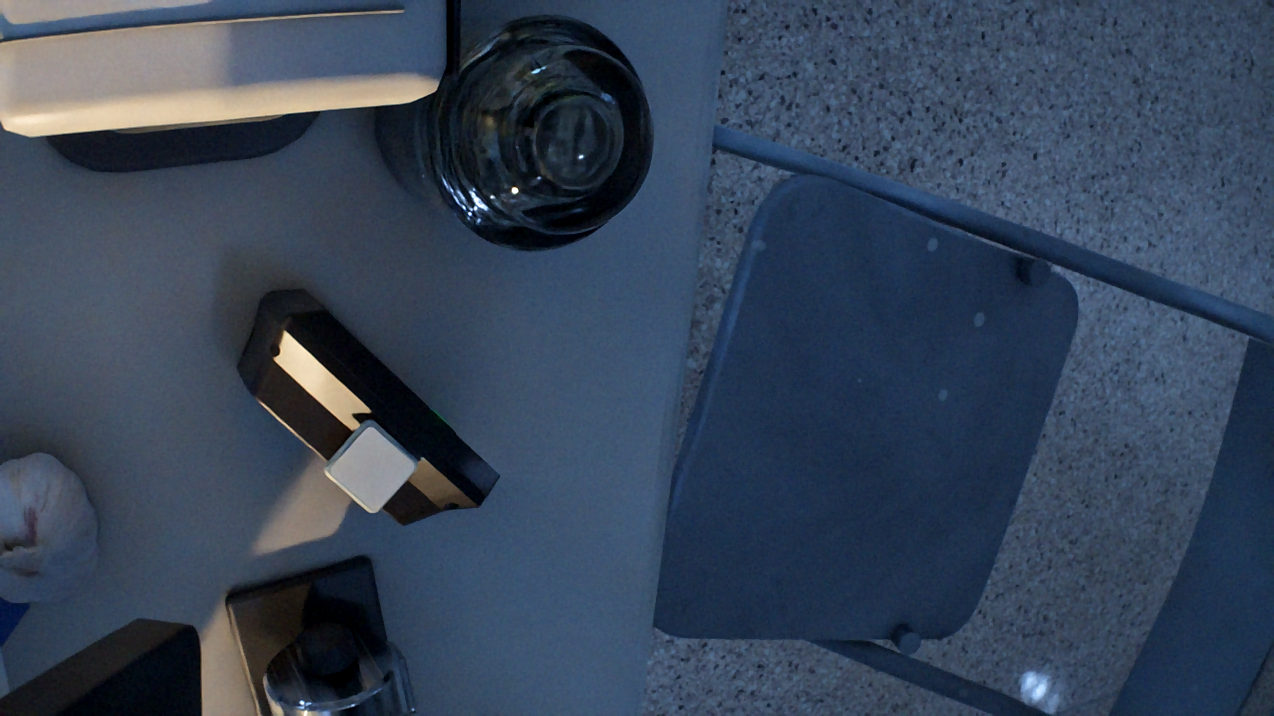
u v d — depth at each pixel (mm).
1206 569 927
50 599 360
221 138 375
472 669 490
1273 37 1806
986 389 1001
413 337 437
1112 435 1841
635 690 536
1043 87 1557
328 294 417
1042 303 1006
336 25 234
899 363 942
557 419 476
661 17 447
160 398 397
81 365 380
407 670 431
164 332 392
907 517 997
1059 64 1561
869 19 1389
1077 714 2043
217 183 387
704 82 464
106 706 78
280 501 430
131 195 373
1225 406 2001
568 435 480
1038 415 1045
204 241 390
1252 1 1753
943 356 964
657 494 510
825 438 927
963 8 1453
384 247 422
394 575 461
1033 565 1832
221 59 222
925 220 916
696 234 484
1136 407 1855
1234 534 909
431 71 250
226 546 424
